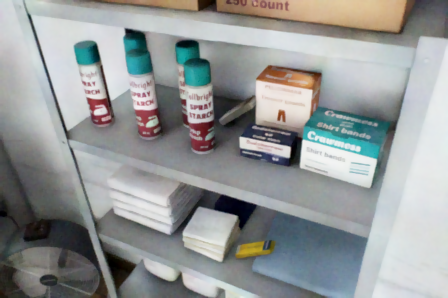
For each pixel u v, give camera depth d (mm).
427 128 1073
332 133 874
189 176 972
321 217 853
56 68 1620
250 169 976
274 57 1161
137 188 1261
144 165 1028
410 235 1286
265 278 1163
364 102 1113
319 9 677
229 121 1126
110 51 1437
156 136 1101
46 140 1942
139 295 1565
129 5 832
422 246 1288
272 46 690
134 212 1351
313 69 1127
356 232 832
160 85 1377
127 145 1080
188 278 1531
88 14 837
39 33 1553
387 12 629
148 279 1626
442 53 574
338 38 633
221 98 1284
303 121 1040
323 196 887
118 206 1358
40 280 1891
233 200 1423
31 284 1985
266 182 933
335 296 1079
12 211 2314
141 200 1277
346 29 666
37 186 2238
